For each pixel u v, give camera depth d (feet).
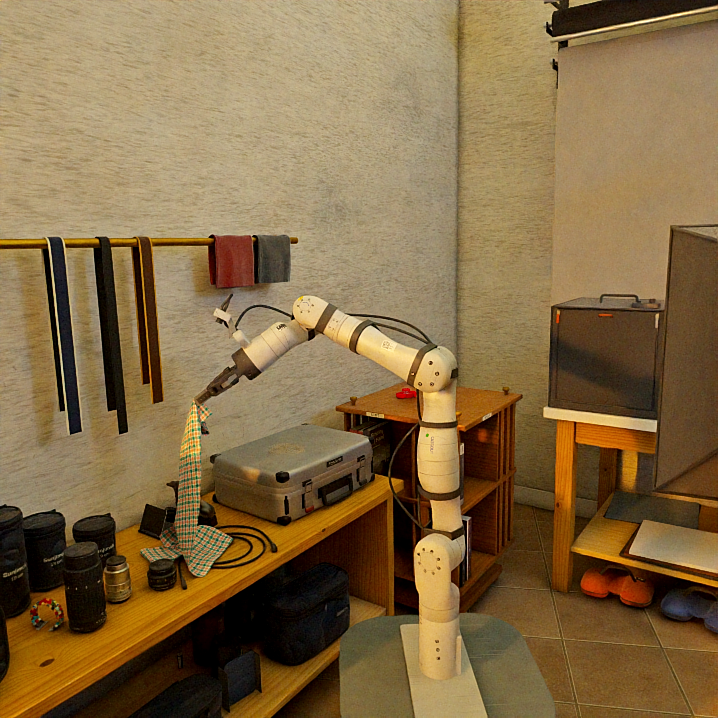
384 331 8.832
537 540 9.211
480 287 10.347
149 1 5.366
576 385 7.288
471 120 9.998
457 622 4.793
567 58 8.620
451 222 10.214
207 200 6.056
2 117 4.478
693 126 7.922
